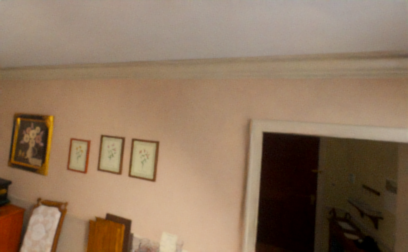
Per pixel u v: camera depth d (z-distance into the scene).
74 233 1.925
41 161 2.096
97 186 1.874
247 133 1.440
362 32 0.960
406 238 1.184
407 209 1.191
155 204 1.650
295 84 1.357
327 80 1.293
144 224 1.670
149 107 1.745
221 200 1.466
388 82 1.183
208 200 1.500
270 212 3.149
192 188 1.550
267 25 0.970
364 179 2.391
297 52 1.253
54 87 2.188
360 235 2.231
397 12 0.792
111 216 1.691
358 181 2.522
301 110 1.331
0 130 2.465
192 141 1.581
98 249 1.508
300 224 2.995
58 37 1.341
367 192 2.311
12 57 1.933
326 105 1.284
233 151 1.464
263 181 3.217
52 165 2.102
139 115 1.774
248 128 1.441
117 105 1.868
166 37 1.199
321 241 2.862
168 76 1.690
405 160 1.233
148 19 1.009
